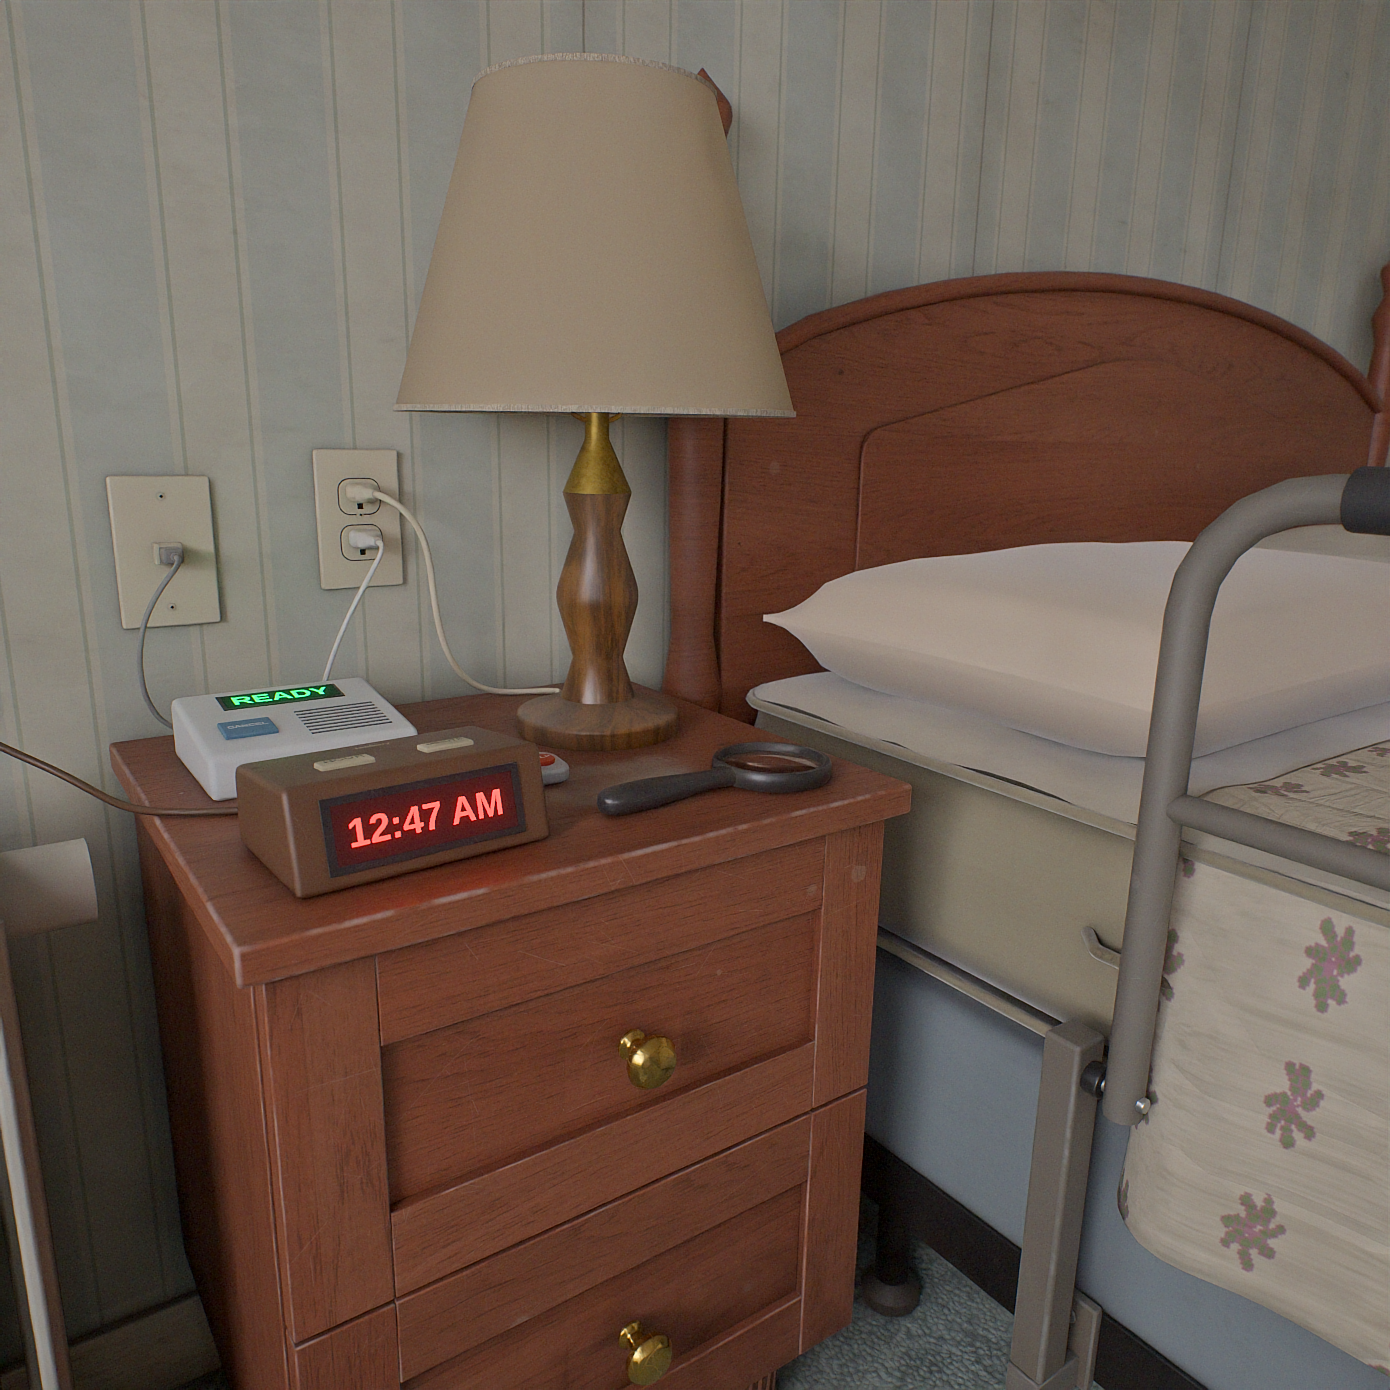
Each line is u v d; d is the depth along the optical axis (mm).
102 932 851
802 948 749
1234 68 1460
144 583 811
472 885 571
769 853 700
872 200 1146
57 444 765
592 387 671
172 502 811
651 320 681
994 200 1250
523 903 583
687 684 1056
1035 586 887
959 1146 891
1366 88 1662
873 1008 957
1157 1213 691
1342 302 1755
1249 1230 657
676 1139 705
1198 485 1512
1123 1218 723
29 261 733
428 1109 599
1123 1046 676
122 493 790
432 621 957
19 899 610
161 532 810
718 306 707
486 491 961
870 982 787
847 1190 823
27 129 718
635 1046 640
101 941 852
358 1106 564
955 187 1211
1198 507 1524
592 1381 718
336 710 772
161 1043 876
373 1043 561
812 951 756
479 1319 641
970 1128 878
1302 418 1649
